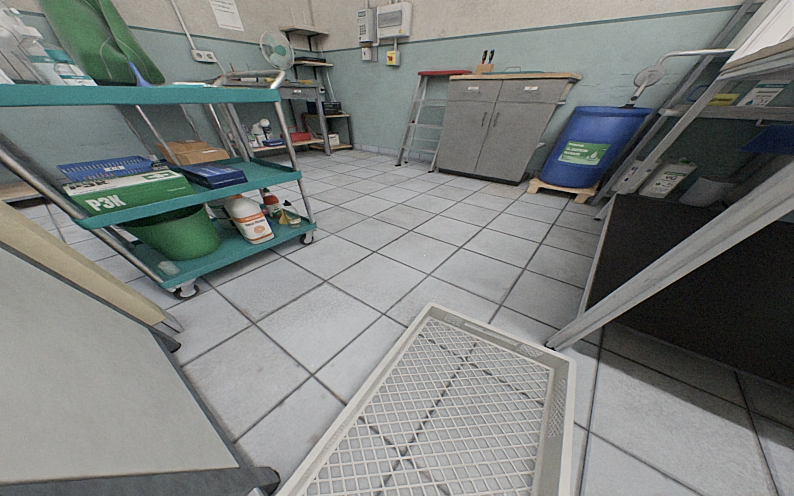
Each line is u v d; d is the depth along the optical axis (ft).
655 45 4.445
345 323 2.586
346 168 7.866
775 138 3.408
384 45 7.166
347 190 6.099
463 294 2.978
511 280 3.212
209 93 1.966
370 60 7.652
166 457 0.886
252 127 8.303
